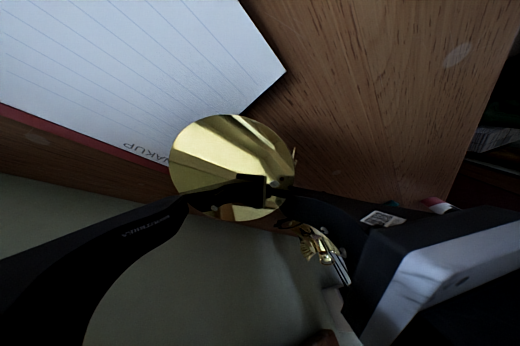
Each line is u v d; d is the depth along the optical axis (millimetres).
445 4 64
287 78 81
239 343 146
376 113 105
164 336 116
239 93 79
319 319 243
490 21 70
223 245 217
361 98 95
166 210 59
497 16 68
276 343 170
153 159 112
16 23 53
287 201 72
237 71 71
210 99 80
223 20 57
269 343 164
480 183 1102
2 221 103
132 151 104
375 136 123
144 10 53
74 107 77
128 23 55
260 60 68
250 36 61
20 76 65
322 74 81
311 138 118
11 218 106
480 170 1153
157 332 115
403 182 196
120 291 117
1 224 101
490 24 70
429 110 107
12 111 75
